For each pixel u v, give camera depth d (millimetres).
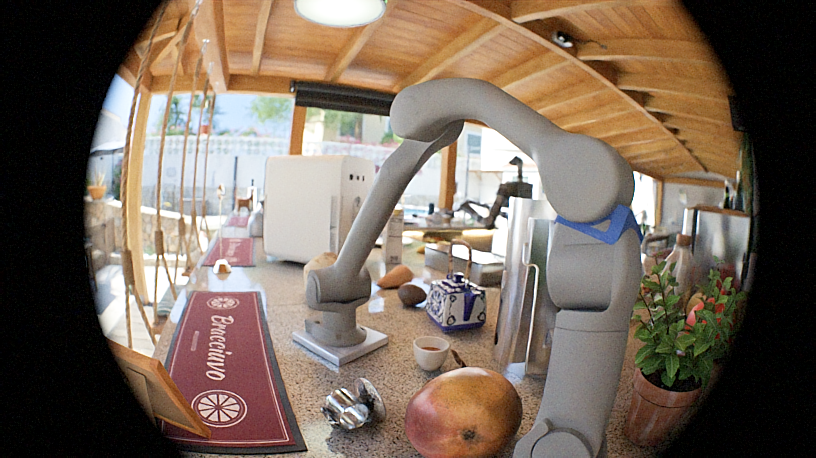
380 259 1370
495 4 1822
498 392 287
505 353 529
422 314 785
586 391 188
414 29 2340
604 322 197
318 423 343
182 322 517
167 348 407
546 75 3058
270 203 1129
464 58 2837
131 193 2045
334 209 1151
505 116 282
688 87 1947
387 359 547
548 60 2576
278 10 1855
